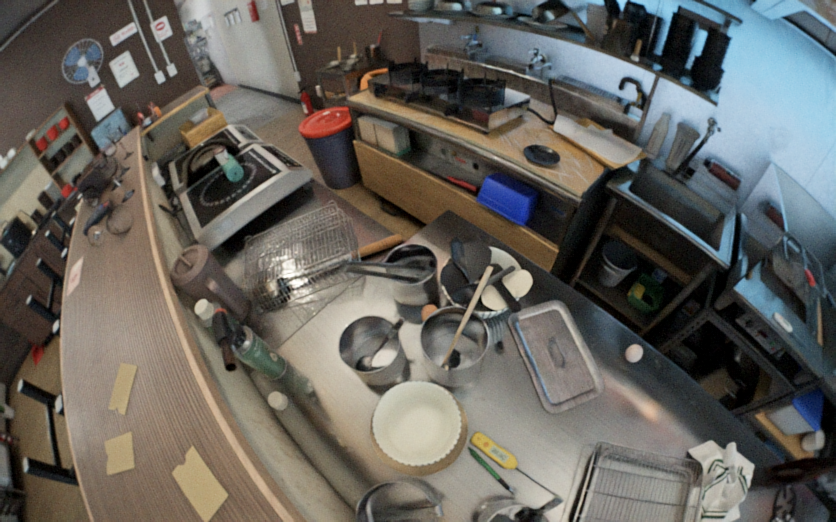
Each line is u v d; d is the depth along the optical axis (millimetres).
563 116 1305
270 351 631
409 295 728
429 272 825
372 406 647
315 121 1871
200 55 4886
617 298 1492
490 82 1238
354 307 779
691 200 1088
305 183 1035
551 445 585
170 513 248
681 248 991
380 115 1396
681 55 694
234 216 872
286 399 651
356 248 896
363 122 1596
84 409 308
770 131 662
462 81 1215
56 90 857
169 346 380
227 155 899
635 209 1022
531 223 1333
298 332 746
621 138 1144
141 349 377
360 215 970
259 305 768
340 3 1700
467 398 650
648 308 1371
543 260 1328
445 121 1261
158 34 1400
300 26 2184
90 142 1472
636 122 1109
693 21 557
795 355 631
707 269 937
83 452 265
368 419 631
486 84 1256
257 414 556
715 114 829
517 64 1356
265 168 963
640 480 518
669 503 452
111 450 278
